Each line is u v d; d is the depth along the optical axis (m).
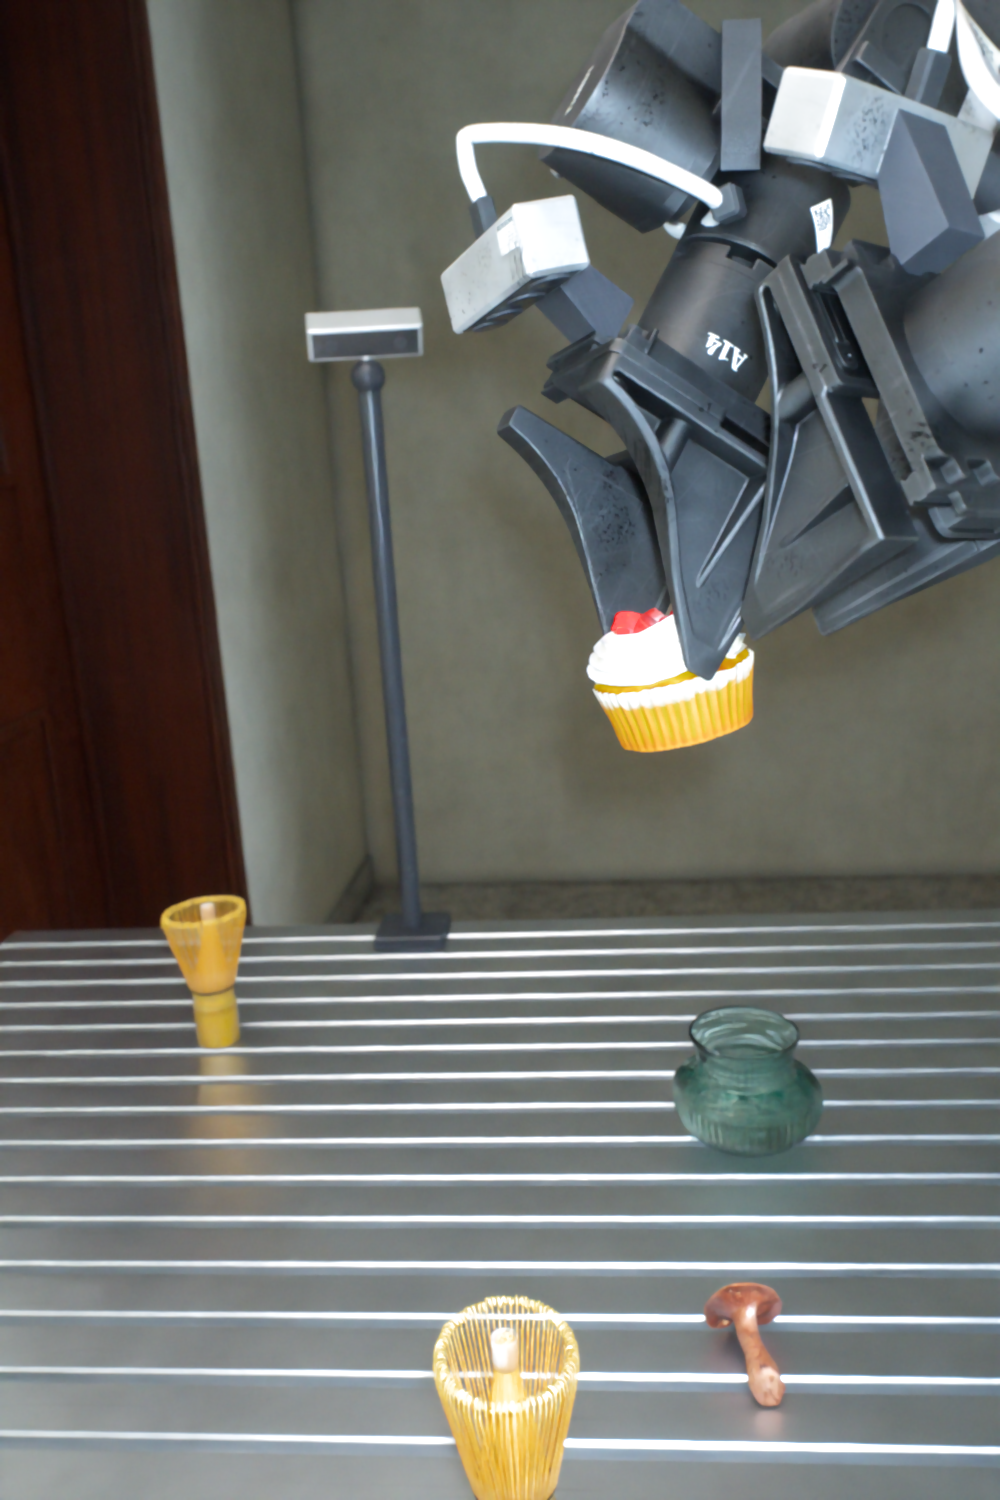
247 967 1.117
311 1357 0.647
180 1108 0.893
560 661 3.371
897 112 0.423
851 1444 0.573
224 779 2.383
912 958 1.054
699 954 1.087
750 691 0.528
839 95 0.405
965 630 3.238
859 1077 0.877
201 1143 0.850
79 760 2.349
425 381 3.228
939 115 0.437
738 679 0.517
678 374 0.489
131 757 2.368
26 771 2.142
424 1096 0.888
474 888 3.515
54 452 2.239
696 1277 0.688
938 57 0.437
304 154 3.117
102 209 2.127
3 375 2.113
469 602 3.357
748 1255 0.703
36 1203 0.792
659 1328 0.661
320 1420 0.606
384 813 3.531
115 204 2.123
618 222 3.085
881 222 3.023
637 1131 0.829
